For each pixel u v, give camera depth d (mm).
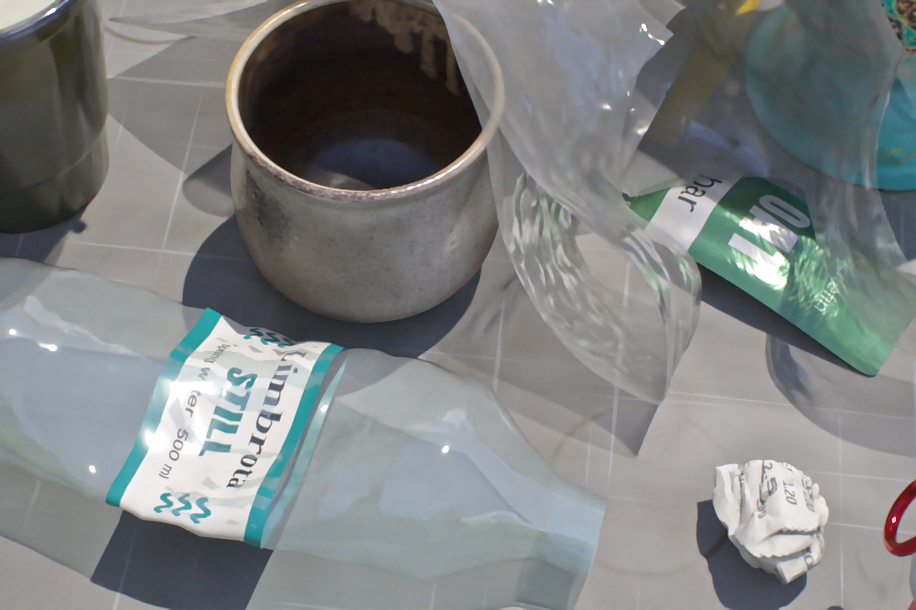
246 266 634
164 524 577
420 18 594
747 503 557
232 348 578
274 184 555
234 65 573
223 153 662
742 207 626
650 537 577
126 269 632
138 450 552
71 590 563
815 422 602
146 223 643
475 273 633
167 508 537
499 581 567
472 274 606
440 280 589
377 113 640
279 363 569
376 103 637
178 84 680
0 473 586
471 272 603
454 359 613
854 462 593
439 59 602
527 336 619
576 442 596
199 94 677
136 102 675
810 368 614
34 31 550
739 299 629
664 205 633
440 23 591
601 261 637
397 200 548
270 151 627
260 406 561
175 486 546
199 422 560
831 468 592
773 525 547
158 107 674
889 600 566
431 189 550
